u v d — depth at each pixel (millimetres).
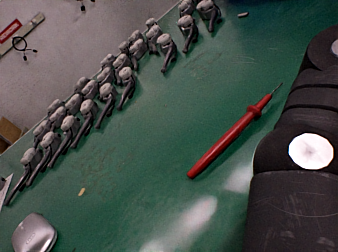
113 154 398
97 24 2696
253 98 285
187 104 366
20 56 2617
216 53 426
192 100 365
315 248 64
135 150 365
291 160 80
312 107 87
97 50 2788
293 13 363
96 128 512
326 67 90
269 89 279
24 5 2465
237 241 184
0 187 627
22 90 2738
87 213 327
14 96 2739
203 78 392
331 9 314
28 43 2593
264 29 383
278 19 378
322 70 90
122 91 597
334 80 86
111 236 269
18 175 632
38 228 335
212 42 470
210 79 376
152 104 441
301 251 65
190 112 346
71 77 2818
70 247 299
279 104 254
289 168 80
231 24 475
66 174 456
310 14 334
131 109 484
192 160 274
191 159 277
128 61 724
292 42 314
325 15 312
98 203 327
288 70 282
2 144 2554
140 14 2770
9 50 2571
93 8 2632
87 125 550
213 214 212
